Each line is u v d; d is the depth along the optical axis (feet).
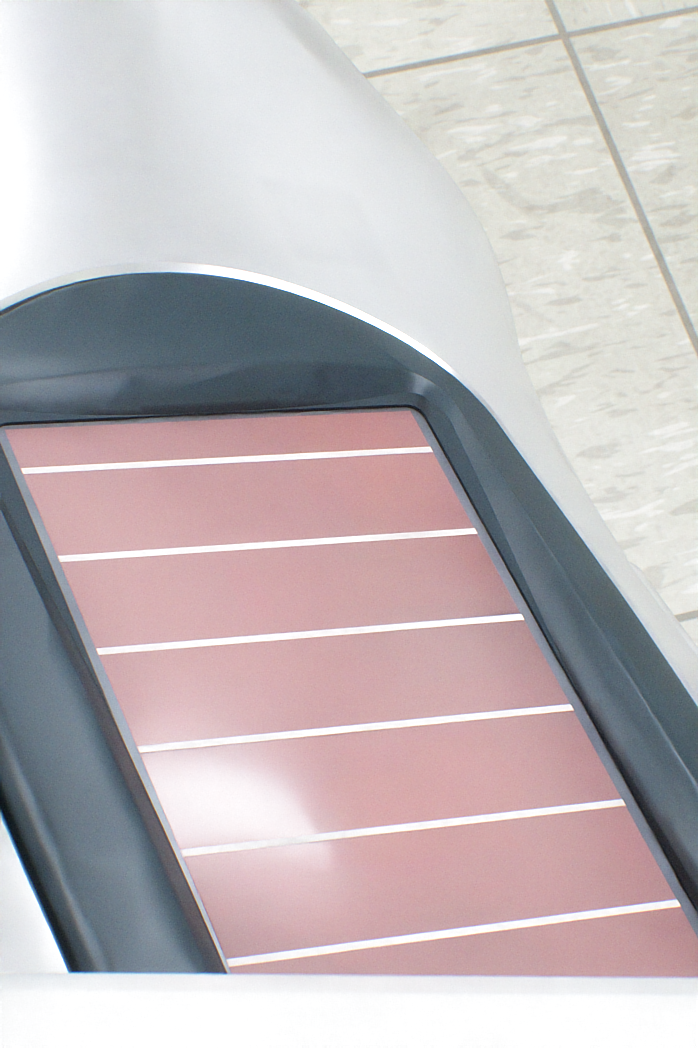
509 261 4.208
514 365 0.506
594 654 0.431
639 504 3.990
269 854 0.391
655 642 0.446
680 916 0.404
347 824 0.399
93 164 0.484
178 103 0.501
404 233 0.508
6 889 0.376
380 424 0.462
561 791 0.415
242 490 0.442
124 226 0.475
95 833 0.379
